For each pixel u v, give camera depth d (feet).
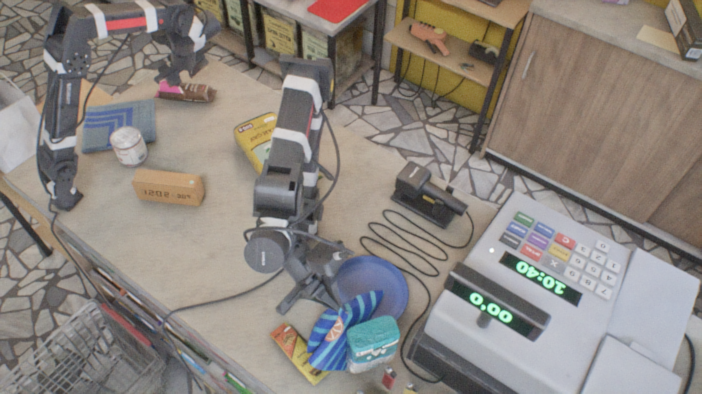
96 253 3.727
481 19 7.720
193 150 4.328
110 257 3.696
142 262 3.679
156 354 5.160
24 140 4.895
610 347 2.693
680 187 6.595
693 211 6.703
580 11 6.008
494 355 2.739
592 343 2.741
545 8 6.021
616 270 3.133
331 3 7.935
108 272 4.595
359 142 4.430
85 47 3.236
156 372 5.242
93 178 4.123
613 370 2.619
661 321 2.961
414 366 3.282
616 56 5.928
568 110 6.777
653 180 6.686
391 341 2.838
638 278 3.132
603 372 2.612
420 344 3.050
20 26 10.138
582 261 3.142
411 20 8.217
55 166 3.618
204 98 4.572
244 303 3.512
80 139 4.372
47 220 4.599
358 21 8.411
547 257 3.117
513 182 8.048
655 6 6.132
